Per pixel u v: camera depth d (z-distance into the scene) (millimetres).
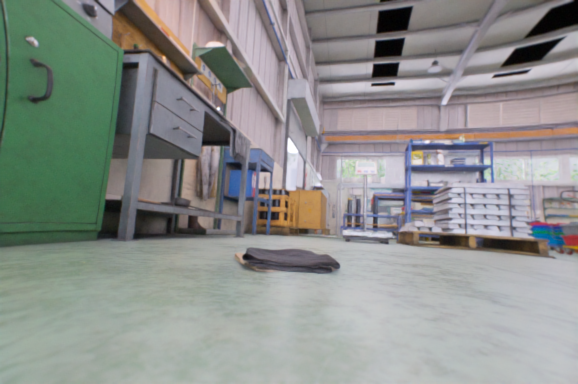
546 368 220
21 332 231
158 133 1387
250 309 283
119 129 1361
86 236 1134
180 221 2784
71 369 170
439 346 219
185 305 287
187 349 187
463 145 4904
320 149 13243
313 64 11170
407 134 12985
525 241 2713
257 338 210
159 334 210
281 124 6472
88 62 1131
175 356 177
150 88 1348
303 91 6797
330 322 256
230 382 150
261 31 5535
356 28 10269
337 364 176
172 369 162
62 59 1051
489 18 9082
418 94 13231
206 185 3006
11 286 384
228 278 448
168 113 1456
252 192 3631
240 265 611
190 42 3197
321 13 9734
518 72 11897
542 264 1449
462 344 229
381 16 9772
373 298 364
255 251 700
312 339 214
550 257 2535
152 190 2393
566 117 12306
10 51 945
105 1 1266
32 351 198
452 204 2901
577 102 12311
